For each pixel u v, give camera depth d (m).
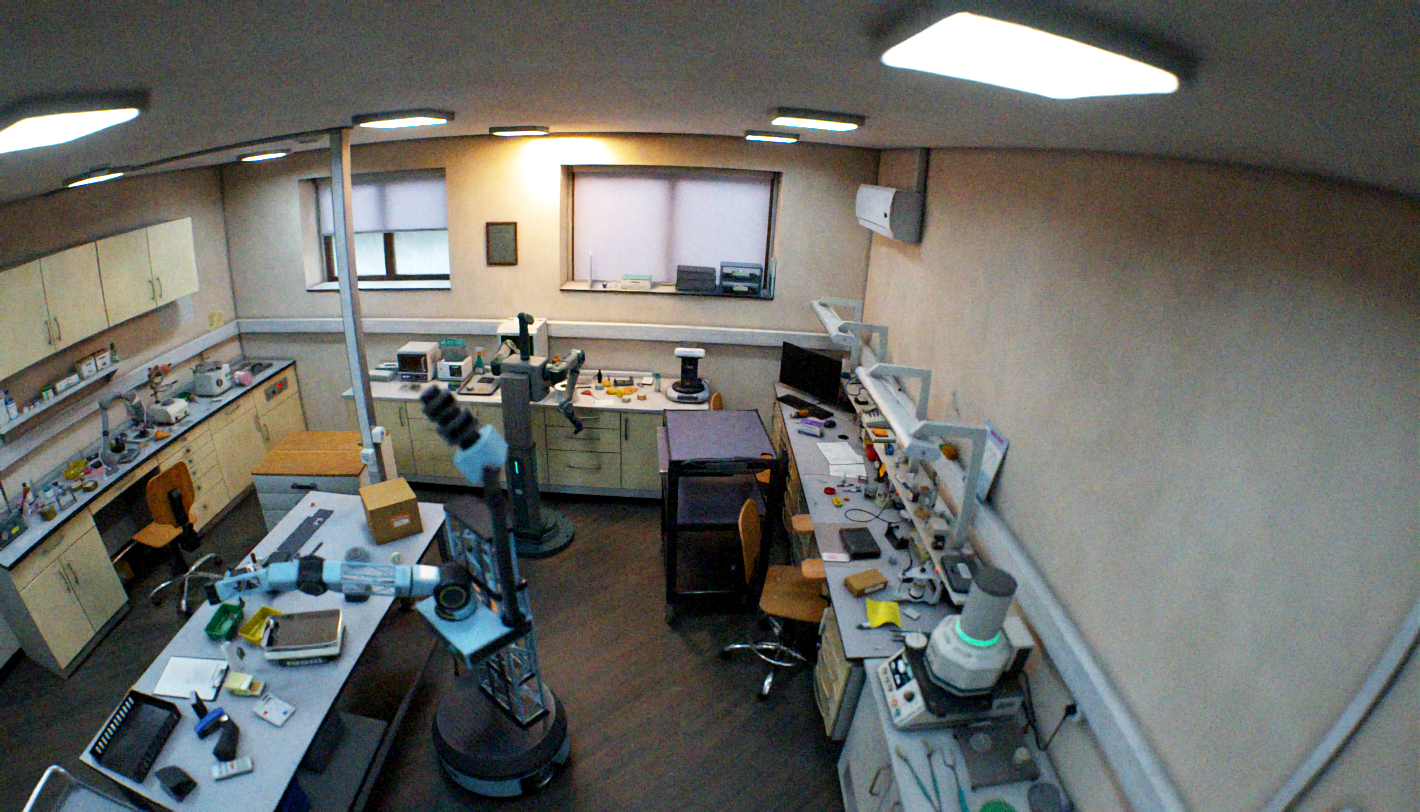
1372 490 0.688
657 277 4.771
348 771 2.015
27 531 2.022
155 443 3.141
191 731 1.454
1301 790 0.672
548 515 4.152
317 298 4.551
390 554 2.569
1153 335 1.420
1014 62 0.603
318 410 4.963
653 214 4.574
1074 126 1.228
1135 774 1.181
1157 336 1.402
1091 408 1.725
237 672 1.749
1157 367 1.403
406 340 4.715
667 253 4.696
